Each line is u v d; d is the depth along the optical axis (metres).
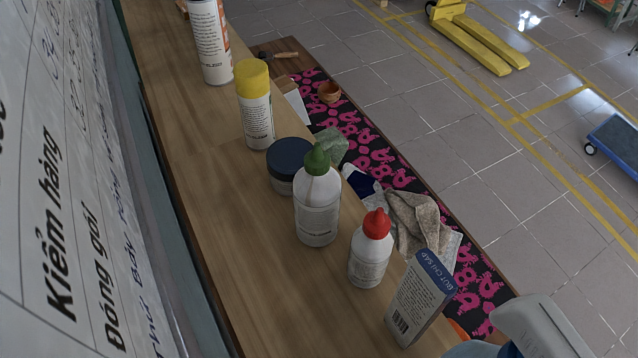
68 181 0.232
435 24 3.370
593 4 3.815
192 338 0.499
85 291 0.188
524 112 2.717
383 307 0.471
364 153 1.277
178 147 0.639
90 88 0.429
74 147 0.275
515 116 2.685
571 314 1.752
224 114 0.690
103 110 0.474
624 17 3.824
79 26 0.480
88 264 0.211
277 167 0.541
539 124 2.640
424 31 3.399
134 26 0.908
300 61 1.605
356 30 3.377
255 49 1.666
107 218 0.300
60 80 0.294
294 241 0.530
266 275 0.498
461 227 1.100
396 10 3.645
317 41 3.253
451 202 2.203
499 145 2.497
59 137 0.244
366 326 0.455
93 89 0.448
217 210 0.561
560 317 0.195
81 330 0.161
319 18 3.513
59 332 0.139
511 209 2.170
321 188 0.434
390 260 0.512
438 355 0.431
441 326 0.453
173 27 0.895
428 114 2.676
